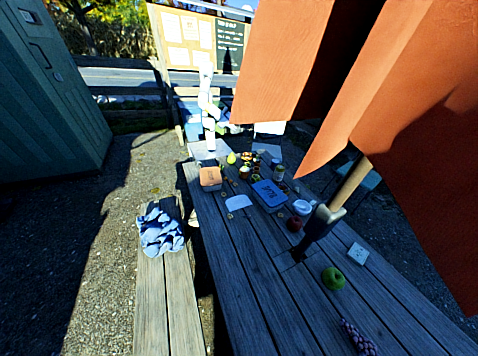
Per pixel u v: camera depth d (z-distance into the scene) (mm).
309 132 3860
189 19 2144
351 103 215
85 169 1856
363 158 327
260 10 273
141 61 2379
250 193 937
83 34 10177
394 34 169
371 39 184
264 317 505
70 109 1627
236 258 634
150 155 2434
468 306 129
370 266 659
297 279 594
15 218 1434
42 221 1436
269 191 854
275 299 539
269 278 588
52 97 1414
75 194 1711
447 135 152
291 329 483
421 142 171
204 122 1372
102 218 1516
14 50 1156
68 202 1622
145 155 2421
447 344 490
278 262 637
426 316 541
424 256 1519
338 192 401
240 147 2914
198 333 674
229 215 789
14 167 1565
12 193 1645
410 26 162
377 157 214
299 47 281
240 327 476
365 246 731
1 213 1407
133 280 1148
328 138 250
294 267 628
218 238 694
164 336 658
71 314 980
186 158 2461
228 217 776
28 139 1480
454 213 143
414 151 176
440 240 149
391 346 474
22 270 1133
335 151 261
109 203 1660
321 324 499
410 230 1752
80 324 950
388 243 1595
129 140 2720
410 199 177
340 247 715
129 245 1341
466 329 1105
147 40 12346
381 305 554
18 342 874
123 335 931
